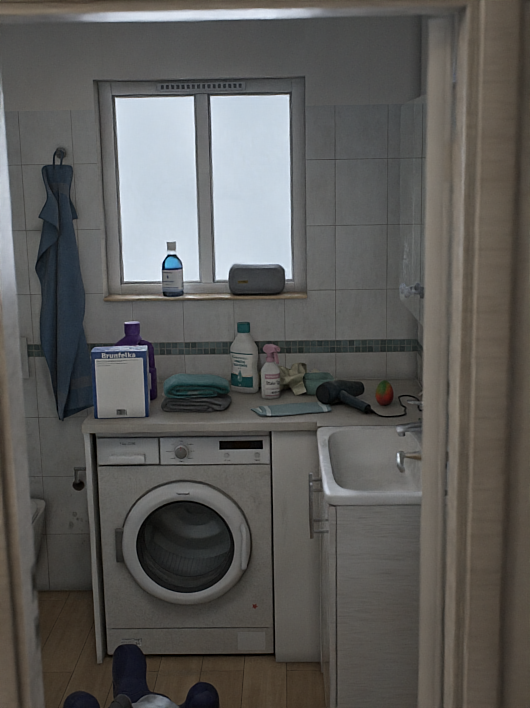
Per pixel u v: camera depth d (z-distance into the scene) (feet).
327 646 8.985
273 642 11.303
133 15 4.639
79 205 12.182
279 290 12.379
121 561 11.017
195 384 10.980
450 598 5.215
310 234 12.204
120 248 12.681
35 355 12.575
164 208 12.613
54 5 4.542
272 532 11.478
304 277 12.642
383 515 8.250
